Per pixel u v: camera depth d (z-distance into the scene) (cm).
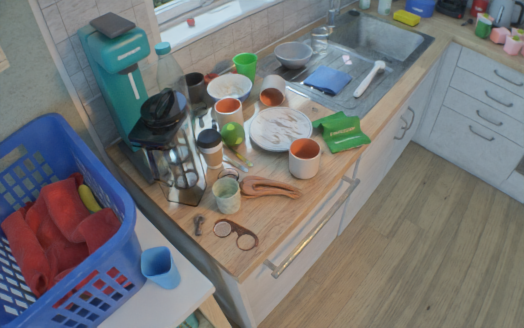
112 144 96.1
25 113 69.4
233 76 108.1
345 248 163.8
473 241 158.2
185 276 66.0
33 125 68.7
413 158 204.8
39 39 63.7
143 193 85.9
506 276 140.5
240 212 77.1
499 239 156.6
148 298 62.4
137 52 61.7
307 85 112.5
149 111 62.4
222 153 84.8
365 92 108.6
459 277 144.9
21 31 59.1
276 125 96.2
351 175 116.0
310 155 86.3
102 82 72.2
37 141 71.0
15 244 56.7
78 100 80.7
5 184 67.2
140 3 79.9
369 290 146.5
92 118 86.3
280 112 99.3
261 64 122.6
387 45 156.0
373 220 174.3
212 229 74.1
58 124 69.8
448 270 148.5
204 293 63.2
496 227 162.3
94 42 59.3
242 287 76.9
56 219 60.2
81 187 72.7
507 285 136.9
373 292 145.5
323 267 157.3
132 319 59.0
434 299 138.9
